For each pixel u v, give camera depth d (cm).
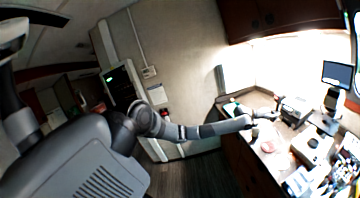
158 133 29.8
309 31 14.3
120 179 13.0
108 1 48.6
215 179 93.8
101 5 48.6
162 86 95.3
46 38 35.4
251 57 84.1
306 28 13.8
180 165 130.2
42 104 78.5
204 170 110.8
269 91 73.1
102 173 10.6
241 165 62.1
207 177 100.0
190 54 85.0
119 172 13.3
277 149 32.0
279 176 21.3
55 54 62.4
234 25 58.5
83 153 9.2
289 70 46.2
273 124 46.2
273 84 67.3
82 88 176.2
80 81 172.9
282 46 45.4
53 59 66.3
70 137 8.4
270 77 69.0
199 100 101.7
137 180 16.0
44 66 59.9
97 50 80.1
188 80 93.9
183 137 41.9
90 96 196.9
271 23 28.9
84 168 8.6
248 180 50.0
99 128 12.4
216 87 96.5
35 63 43.4
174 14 71.3
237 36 61.3
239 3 41.8
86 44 89.8
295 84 43.4
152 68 86.6
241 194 64.8
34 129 5.6
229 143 85.7
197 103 102.9
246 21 45.2
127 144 16.2
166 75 92.0
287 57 44.5
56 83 100.7
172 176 115.7
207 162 120.8
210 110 106.2
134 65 87.9
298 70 38.1
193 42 81.0
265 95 77.4
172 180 109.8
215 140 124.0
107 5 52.3
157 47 82.4
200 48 82.9
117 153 14.2
